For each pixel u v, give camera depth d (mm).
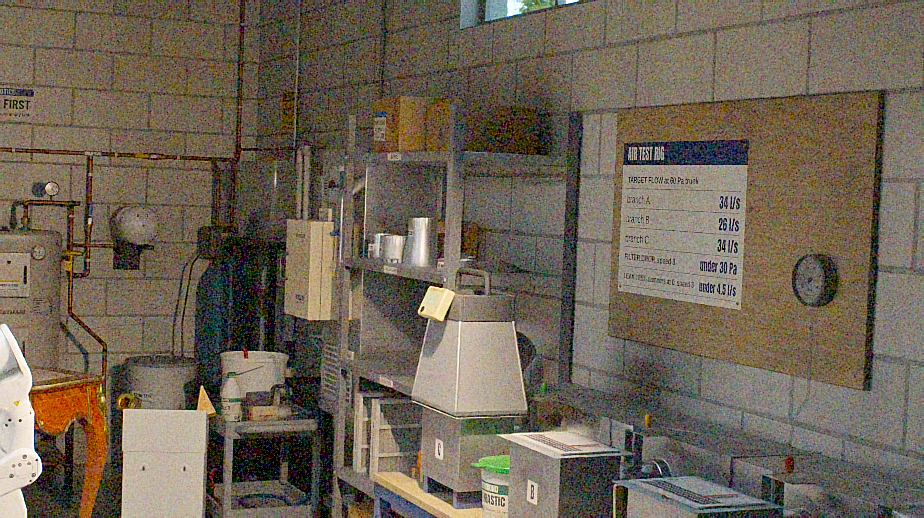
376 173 5385
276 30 7509
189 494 5719
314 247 5406
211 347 7433
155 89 7565
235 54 7733
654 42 4075
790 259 3455
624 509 3791
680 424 3630
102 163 7473
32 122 7315
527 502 3326
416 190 5457
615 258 4218
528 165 4571
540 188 4709
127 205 7539
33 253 6752
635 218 4117
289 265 5636
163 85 7582
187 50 7623
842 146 3285
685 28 3928
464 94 5285
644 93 4119
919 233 3077
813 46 3417
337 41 6610
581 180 4455
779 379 3517
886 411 3163
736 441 3405
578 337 4456
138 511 5700
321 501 5817
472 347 3704
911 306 3096
